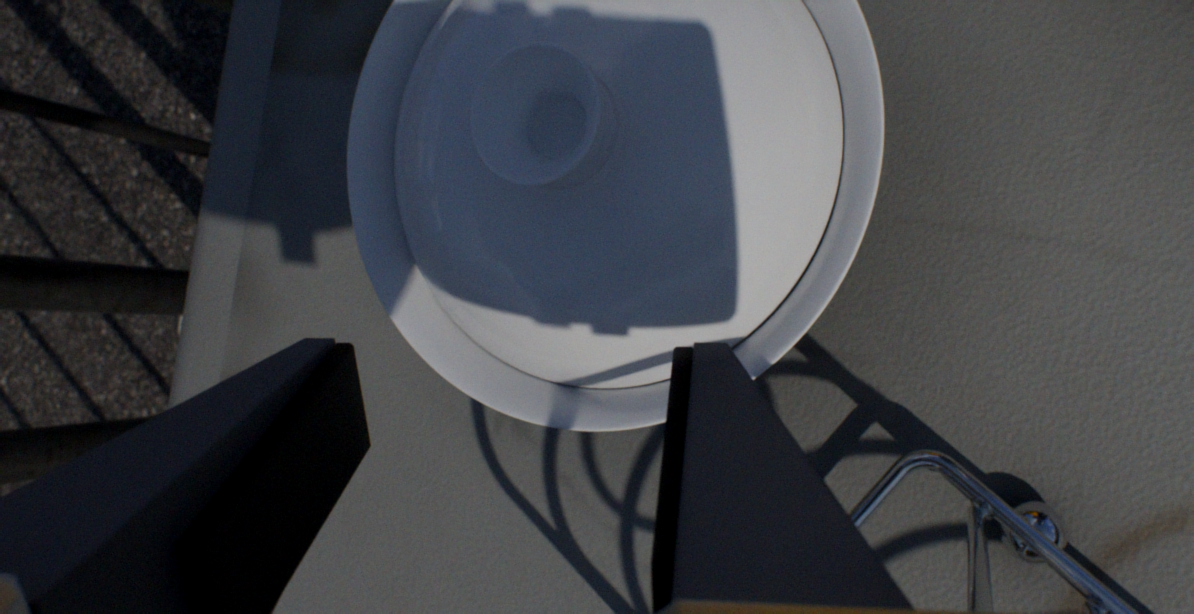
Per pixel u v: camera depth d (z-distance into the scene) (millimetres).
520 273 161
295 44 248
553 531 218
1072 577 168
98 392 1248
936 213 192
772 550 58
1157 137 179
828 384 198
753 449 71
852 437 196
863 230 150
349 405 96
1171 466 176
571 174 155
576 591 216
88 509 65
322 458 90
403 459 232
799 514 62
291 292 246
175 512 69
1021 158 187
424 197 170
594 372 166
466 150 164
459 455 227
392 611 232
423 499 230
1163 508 176
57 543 61
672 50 152
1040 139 186
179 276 770
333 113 243
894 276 194
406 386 233
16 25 1324
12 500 67
